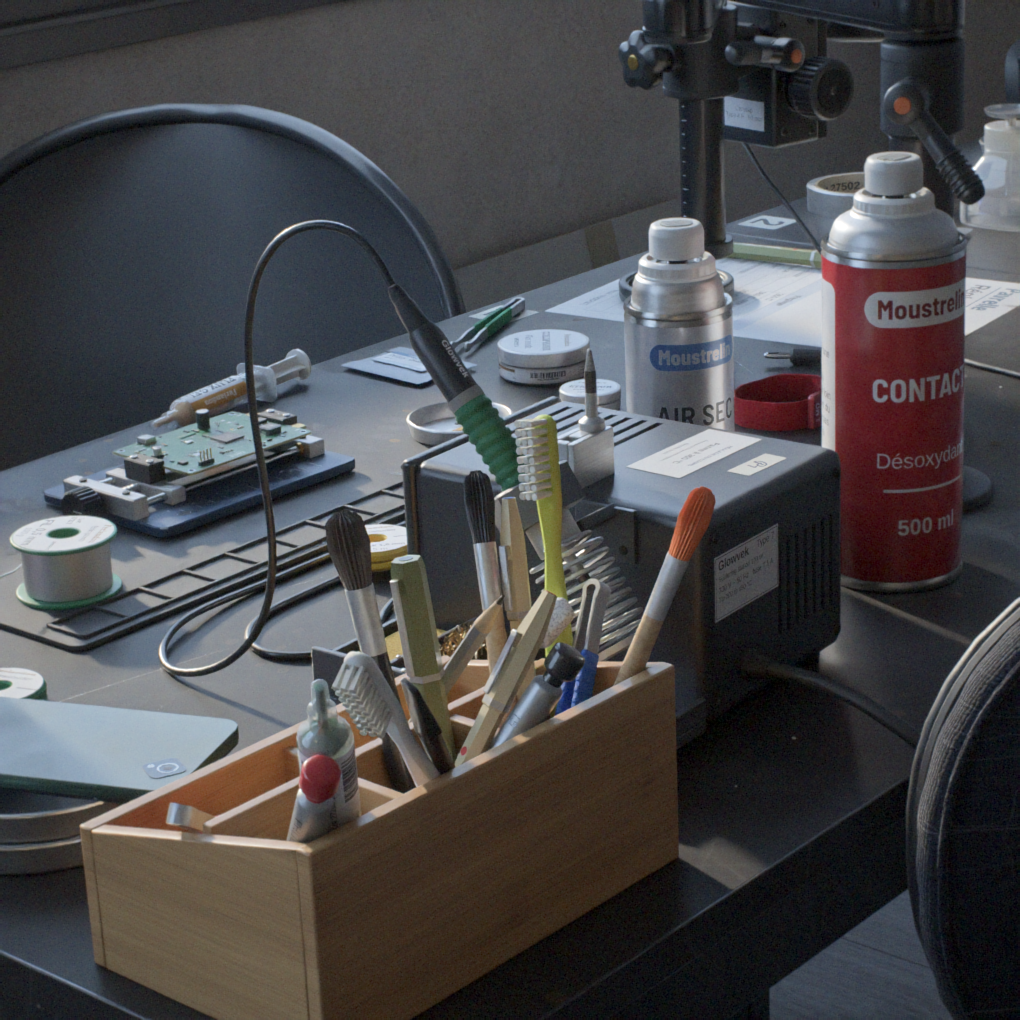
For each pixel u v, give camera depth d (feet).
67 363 6.645
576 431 3.762
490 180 8.789
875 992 7.710
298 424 4.933
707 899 3.245
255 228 6.450
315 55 8.034
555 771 3.118
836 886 3.478
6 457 6.698
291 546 4.526
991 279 6.106
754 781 3.564
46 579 4.285
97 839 3.079
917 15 4.327
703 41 5.088
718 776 3.584
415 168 8.486
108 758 3.451
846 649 3.997
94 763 3.438
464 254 8.756
